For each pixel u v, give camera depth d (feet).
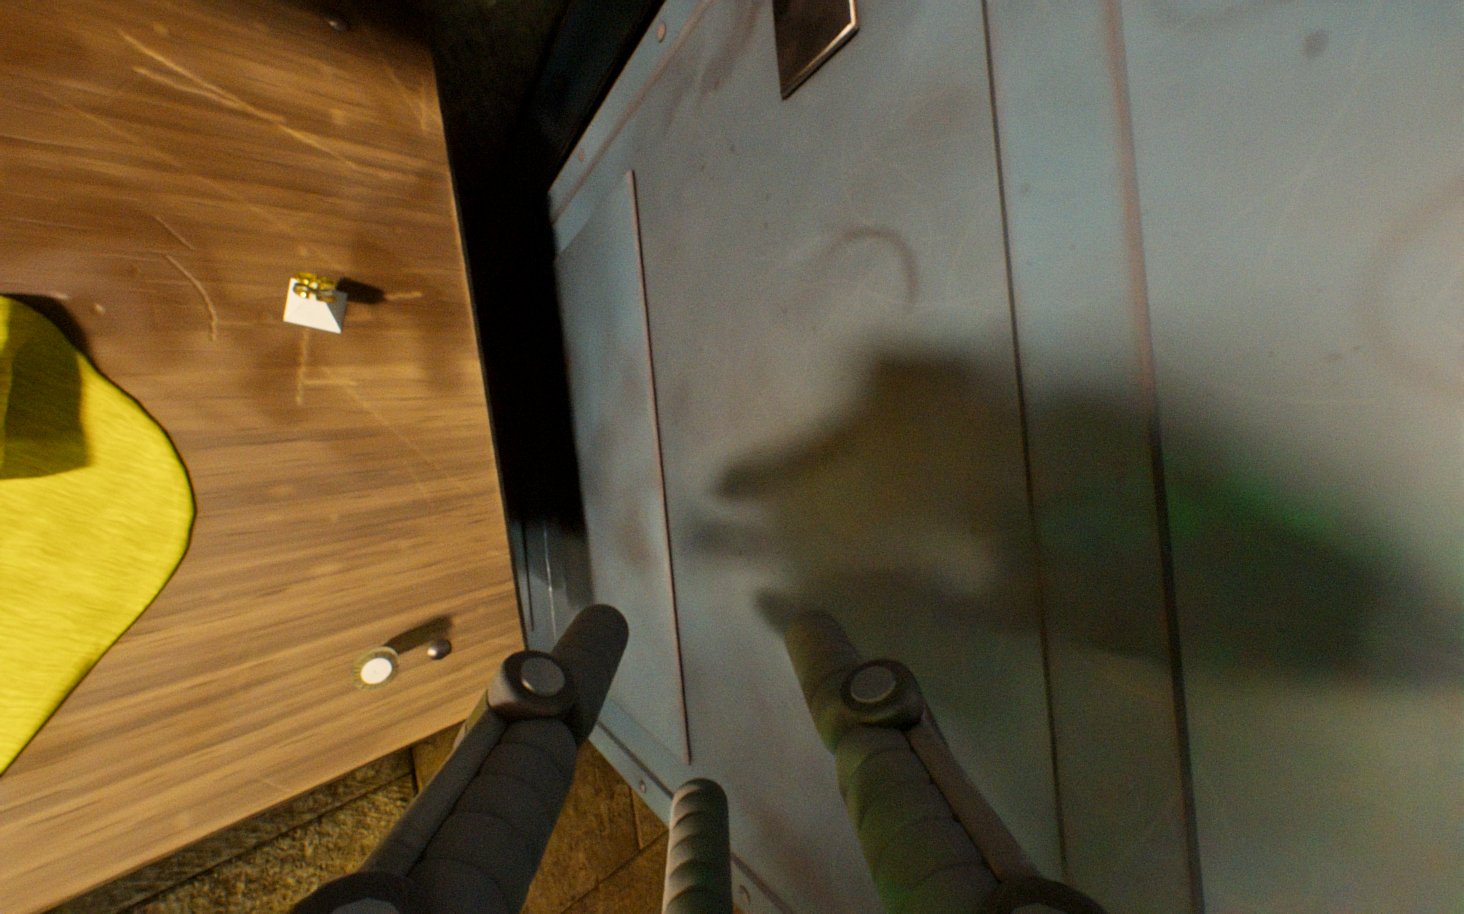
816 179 0.645
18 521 0.601
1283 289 0.331
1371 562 0.311
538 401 1.708
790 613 0.752
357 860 2.946
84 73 0.662
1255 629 0.354
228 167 0.751
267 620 0.749
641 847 4.232
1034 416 0.454
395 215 0.895
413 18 0.935
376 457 0.854
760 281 0.747
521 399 1.882
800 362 0.694
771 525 0.772
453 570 0.923
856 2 0.565
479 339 0.987
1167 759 0.396
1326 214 0.314
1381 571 0.308
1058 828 0.471
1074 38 0.407
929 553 0.557
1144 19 0.376
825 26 0.592
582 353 1.298
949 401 0.524
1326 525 0.324
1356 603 0.317
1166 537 0.389
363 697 0.821
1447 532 0.288
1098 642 0.427
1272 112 0.329
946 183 0.508
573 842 3.831
